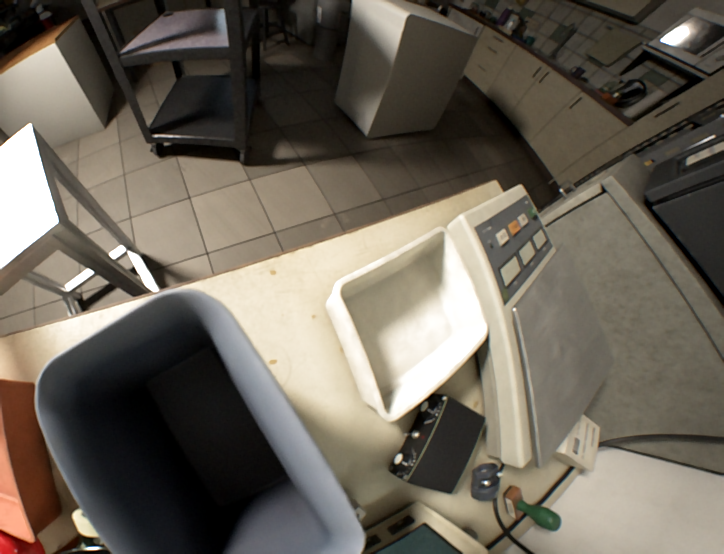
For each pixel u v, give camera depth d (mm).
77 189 694
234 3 510
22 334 300
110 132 1651
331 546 70
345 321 182
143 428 182
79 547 131
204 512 159
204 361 242
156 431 197
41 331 296
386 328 212
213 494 189
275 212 1164
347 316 183
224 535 135
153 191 1355
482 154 978
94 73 1509
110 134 1641
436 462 115
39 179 390
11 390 219
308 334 234
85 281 1102
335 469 176
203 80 1381
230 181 1278
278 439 104
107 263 496
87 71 1397
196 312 131
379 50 718
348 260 250
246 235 1152
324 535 82
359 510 121
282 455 106
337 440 188
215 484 194
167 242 1222
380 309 220
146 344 148
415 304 211
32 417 235
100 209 813
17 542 153
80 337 282
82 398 147
